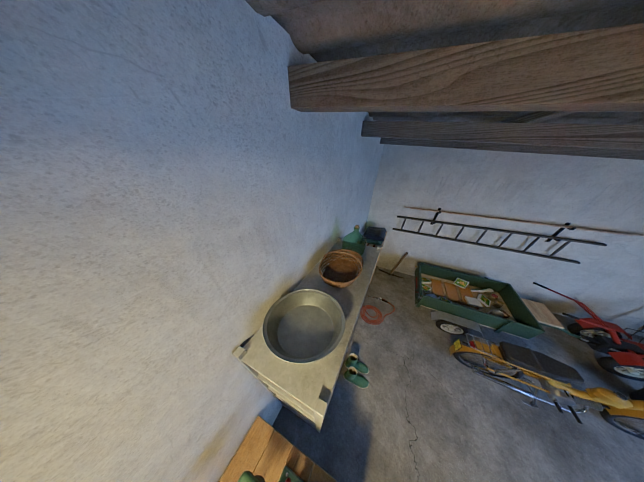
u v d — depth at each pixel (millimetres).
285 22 440
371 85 436
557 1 301
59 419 288
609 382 1831
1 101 178
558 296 2480
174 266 380
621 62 282
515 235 2287
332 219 1297
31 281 225
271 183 579
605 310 2324
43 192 214
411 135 1168
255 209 549
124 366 351
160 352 410
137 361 370
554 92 326
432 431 1490
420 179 2402
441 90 388
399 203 2724
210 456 750
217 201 425
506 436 1468
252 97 426
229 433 844
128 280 315
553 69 313
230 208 464
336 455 1365
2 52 172
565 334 2325
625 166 1599
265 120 481
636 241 1838
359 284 1053
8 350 225
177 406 504
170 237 356
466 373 1893
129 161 272
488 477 1279
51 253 233
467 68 355
